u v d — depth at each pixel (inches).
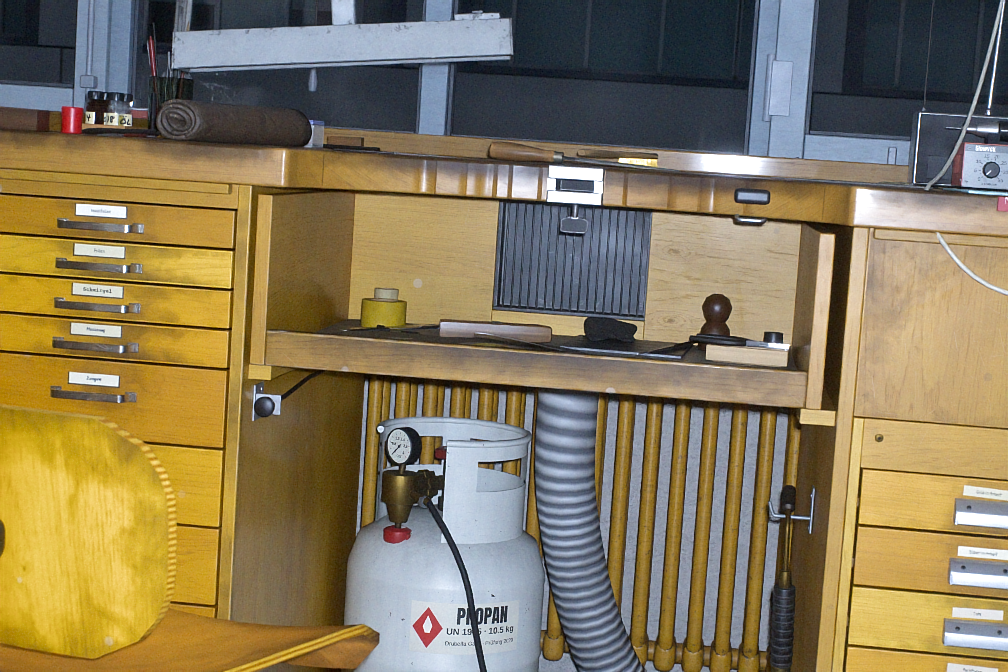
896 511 80.48
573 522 105.40
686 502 121.60
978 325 79.24
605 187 86.49
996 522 79.14
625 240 100.55
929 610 80.71
